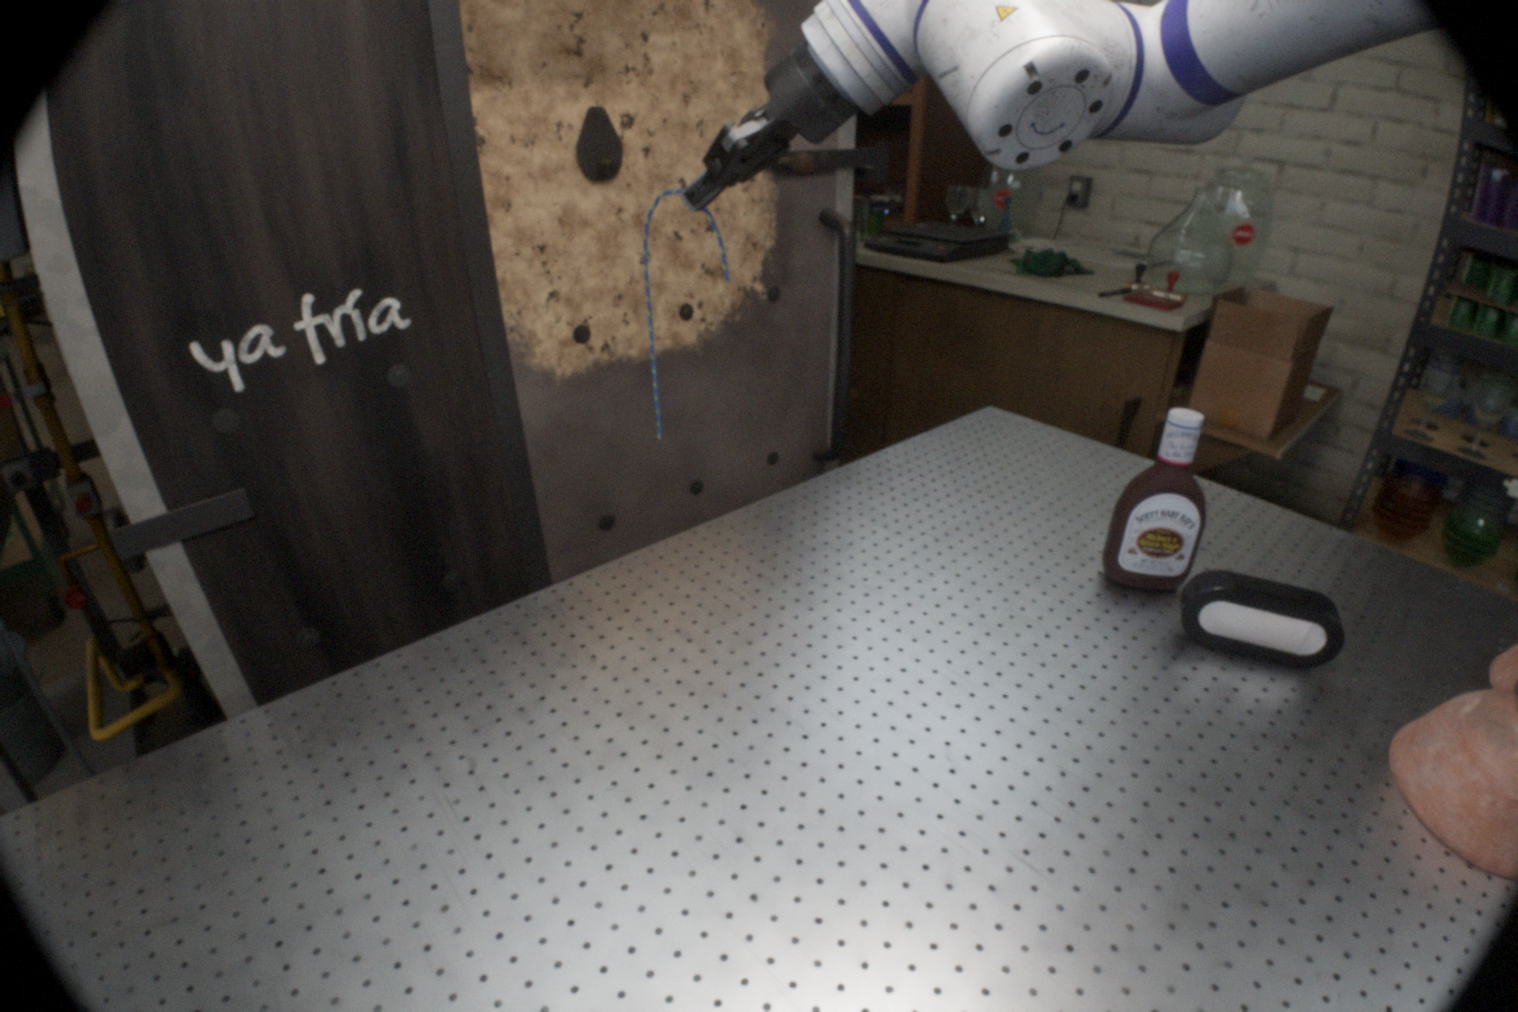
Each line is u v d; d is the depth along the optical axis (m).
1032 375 2.132
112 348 0.724
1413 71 1.687
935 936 0.548
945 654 0.839
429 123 0.860
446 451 1.046
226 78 0.698
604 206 1.062
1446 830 0.582
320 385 0.897
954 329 2.282
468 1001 0.500
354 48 0.770
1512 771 0.548
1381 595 0.923
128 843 0.593
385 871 0.592
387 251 0.889
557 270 1.053
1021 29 0.436
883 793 0.670
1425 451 1.597
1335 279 2.072
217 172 0.730
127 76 0.629
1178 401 1.979
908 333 2.423
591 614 0.907
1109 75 0.452
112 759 1.399
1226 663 0.816
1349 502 1.772
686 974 0.524
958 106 0.489
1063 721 0.745
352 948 0.530
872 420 2.655
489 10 0.849
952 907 0.569
